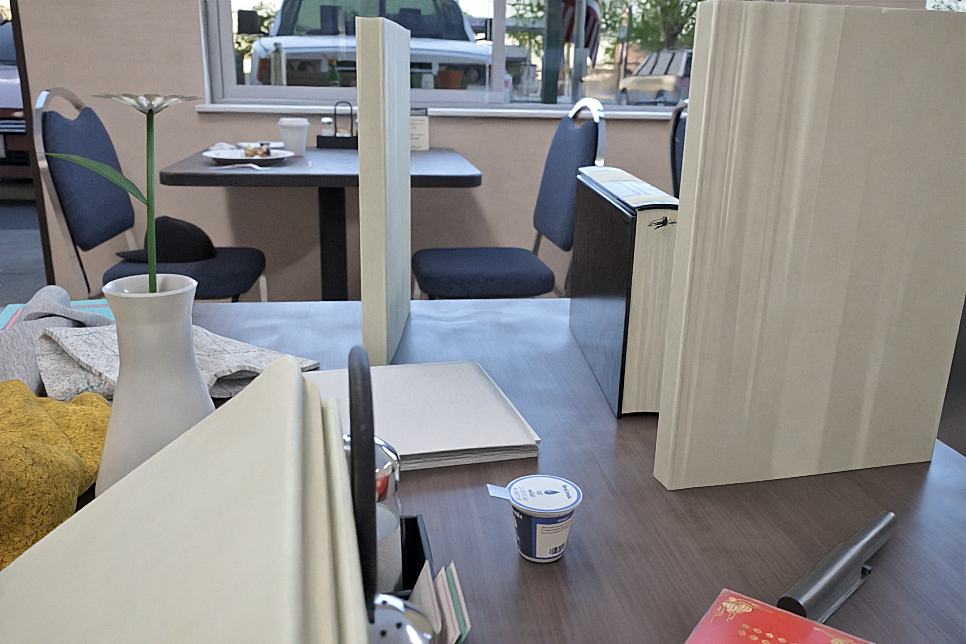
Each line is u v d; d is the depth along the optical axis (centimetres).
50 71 249.7
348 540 21.4
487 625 35.0
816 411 47.8
